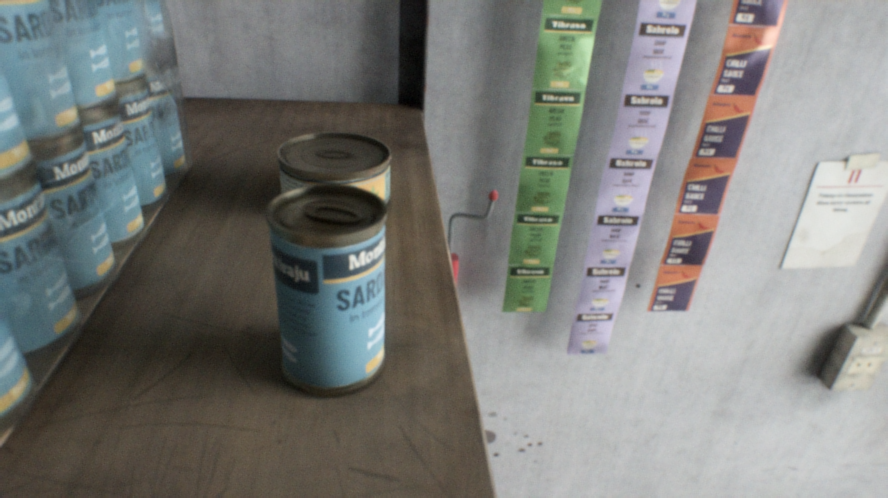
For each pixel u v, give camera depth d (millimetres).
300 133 589
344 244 247
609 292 826
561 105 684
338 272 252
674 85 689
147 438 259
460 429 274
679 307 859
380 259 268
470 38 682
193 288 356
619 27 691
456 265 788
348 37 669
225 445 259
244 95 691
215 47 661
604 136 759
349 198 279
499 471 1072
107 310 333
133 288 352
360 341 277
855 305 947
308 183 419
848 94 759
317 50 673
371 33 669
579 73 671
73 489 235
